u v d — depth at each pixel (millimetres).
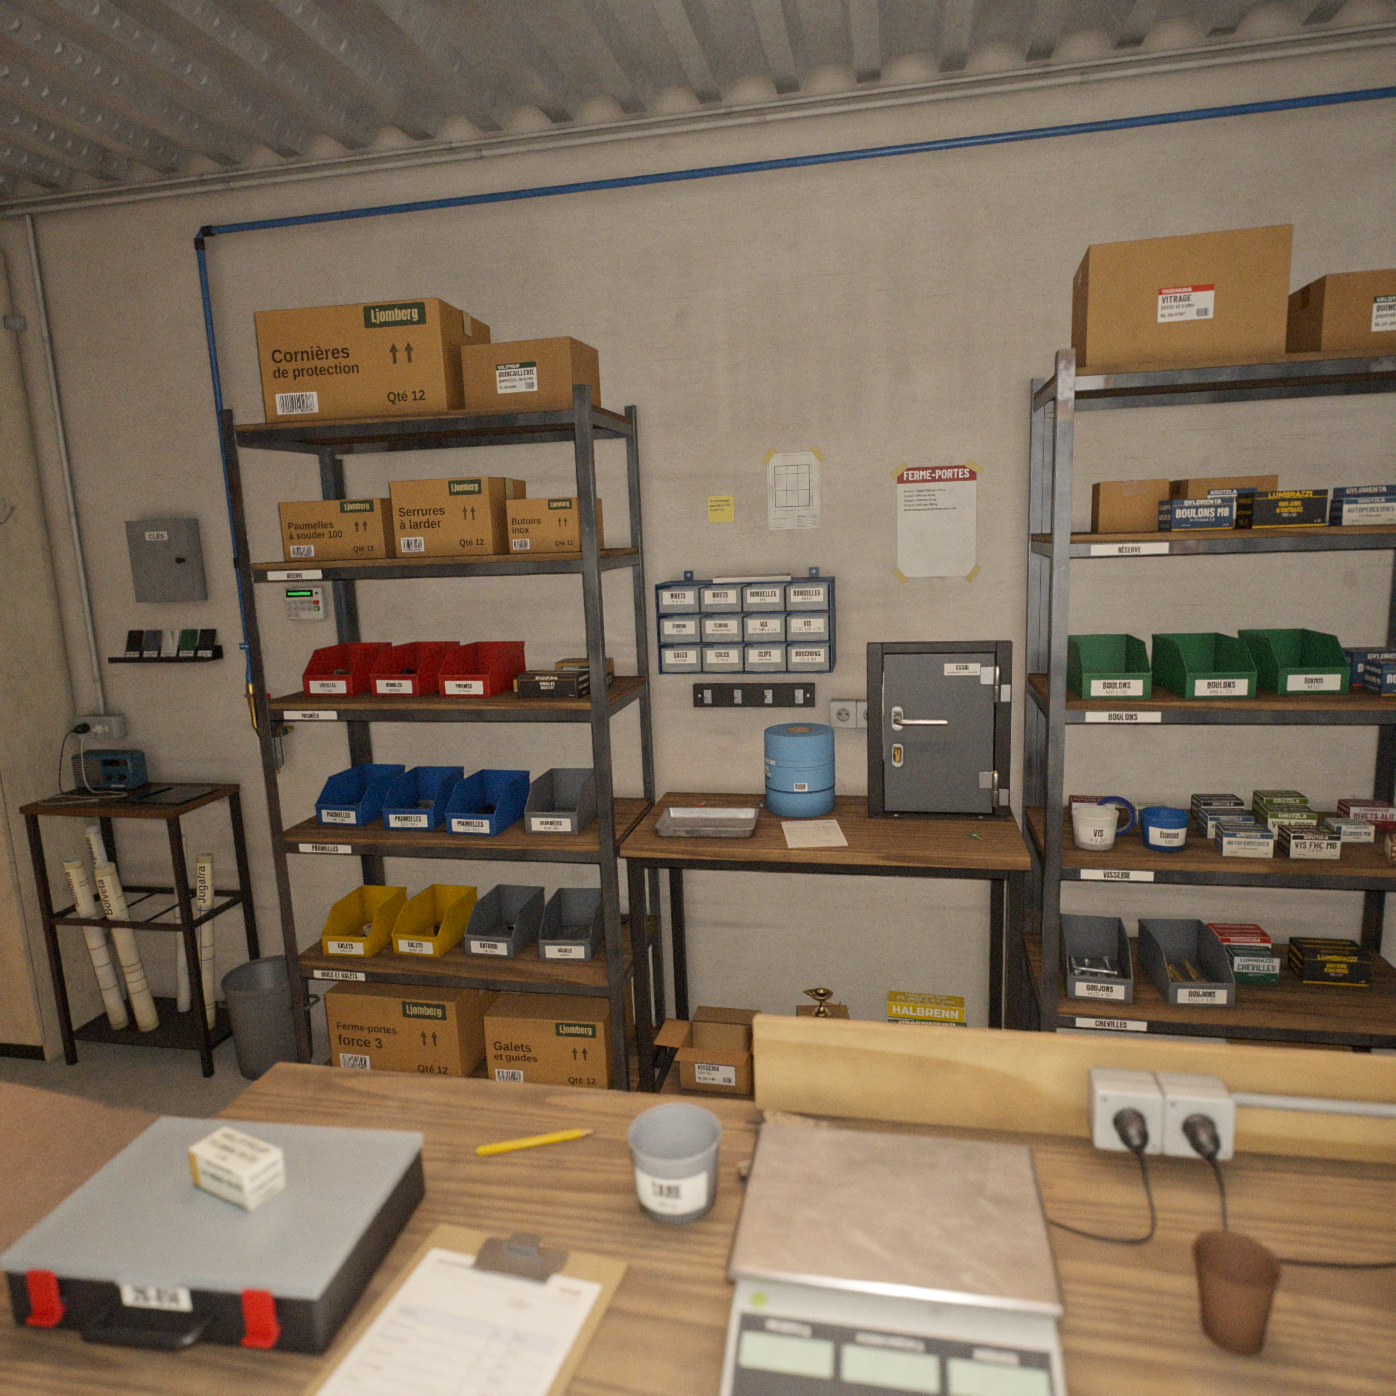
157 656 3123
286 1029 3018
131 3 2056
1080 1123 1175
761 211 2544
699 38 2202
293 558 2584
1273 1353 868
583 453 2297
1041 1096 1179
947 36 2218
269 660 3082
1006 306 2467
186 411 2983
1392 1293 929
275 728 3049
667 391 2677
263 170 2775
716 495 2701
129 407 3020
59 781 3129
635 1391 854
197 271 2893
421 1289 975
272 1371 889
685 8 2065
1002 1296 805
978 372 2508
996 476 2545
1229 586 2479
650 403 2692
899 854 2267
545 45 2299
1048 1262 839
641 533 2751
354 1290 956
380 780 2797
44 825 3146
